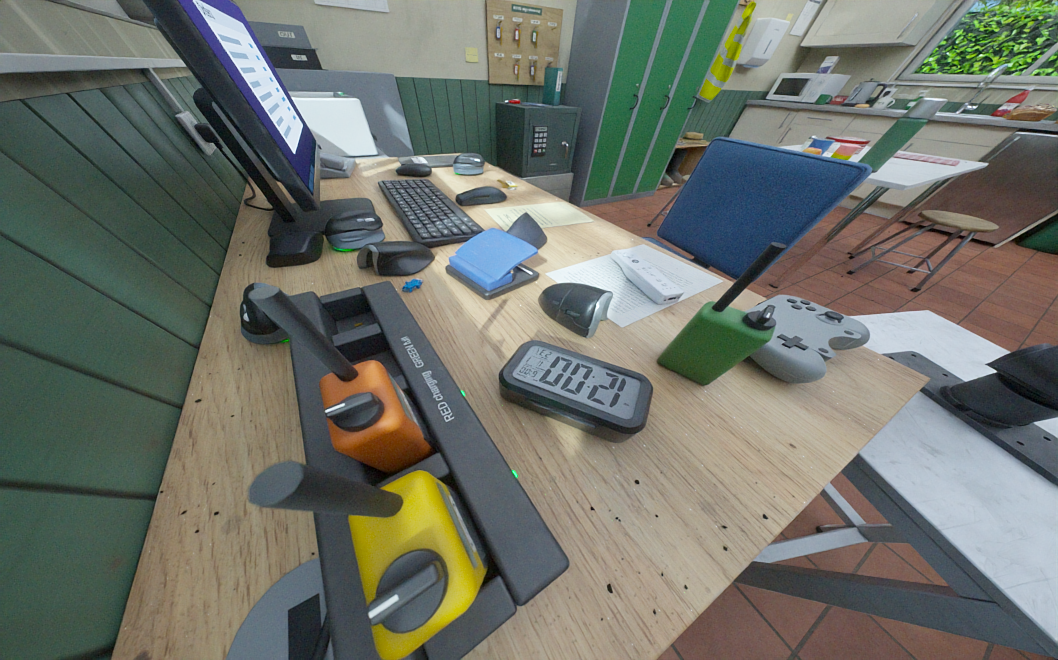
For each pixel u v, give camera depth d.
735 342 0.254
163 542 0.196
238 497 0.218
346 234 0.498
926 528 0.276
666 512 0.221
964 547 0.258
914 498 0.288
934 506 0.283
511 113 1.880
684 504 0.226
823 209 0.706
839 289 1.658
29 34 0.310
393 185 0.760
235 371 0.307
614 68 1.772
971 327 1.431
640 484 0.236
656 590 0.187
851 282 1.724
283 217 0.565
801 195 0.728
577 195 2.497
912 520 0.287
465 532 0.140
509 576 0.151
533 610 0.178
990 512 0.281
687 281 0.478
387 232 0.580
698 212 0.982
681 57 1.917
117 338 0.249
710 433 0.273
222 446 0.247
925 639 0.605
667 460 0.252
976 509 0.282
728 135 3.354
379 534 0.111
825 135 2.702
